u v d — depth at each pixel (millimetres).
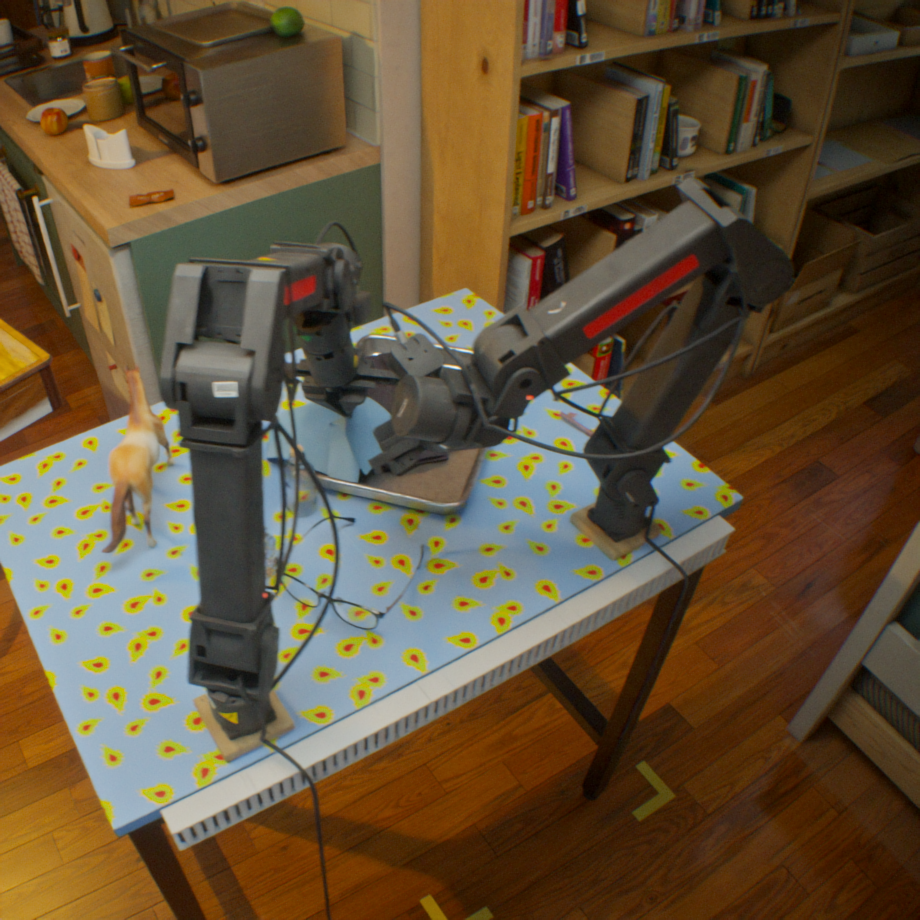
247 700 822
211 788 849
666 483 1063
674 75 1853
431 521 1062
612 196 1729
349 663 932
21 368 1627
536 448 1132
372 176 1798
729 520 2109
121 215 1641
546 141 1593
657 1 1472
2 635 2107
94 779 865
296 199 1752
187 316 660
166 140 1796
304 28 1620
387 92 1667
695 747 1696
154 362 1884
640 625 1924
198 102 1554
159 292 1748
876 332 2599
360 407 1102
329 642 954
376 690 904
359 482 1121
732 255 714
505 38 1387
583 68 1803
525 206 1677
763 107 1792
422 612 968
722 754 1675
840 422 2315
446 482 1105
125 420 1264
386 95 1671
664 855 1549
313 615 982
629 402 886
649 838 1578
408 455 941
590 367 2126
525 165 1611
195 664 845
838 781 1589
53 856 1693
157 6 2461
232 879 1627
